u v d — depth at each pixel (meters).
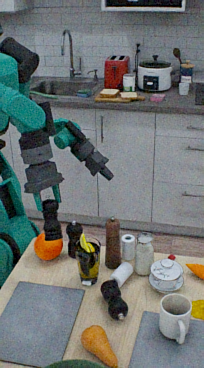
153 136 2.389
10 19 2.860
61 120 1.699
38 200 1.130
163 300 1.018
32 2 2.759
